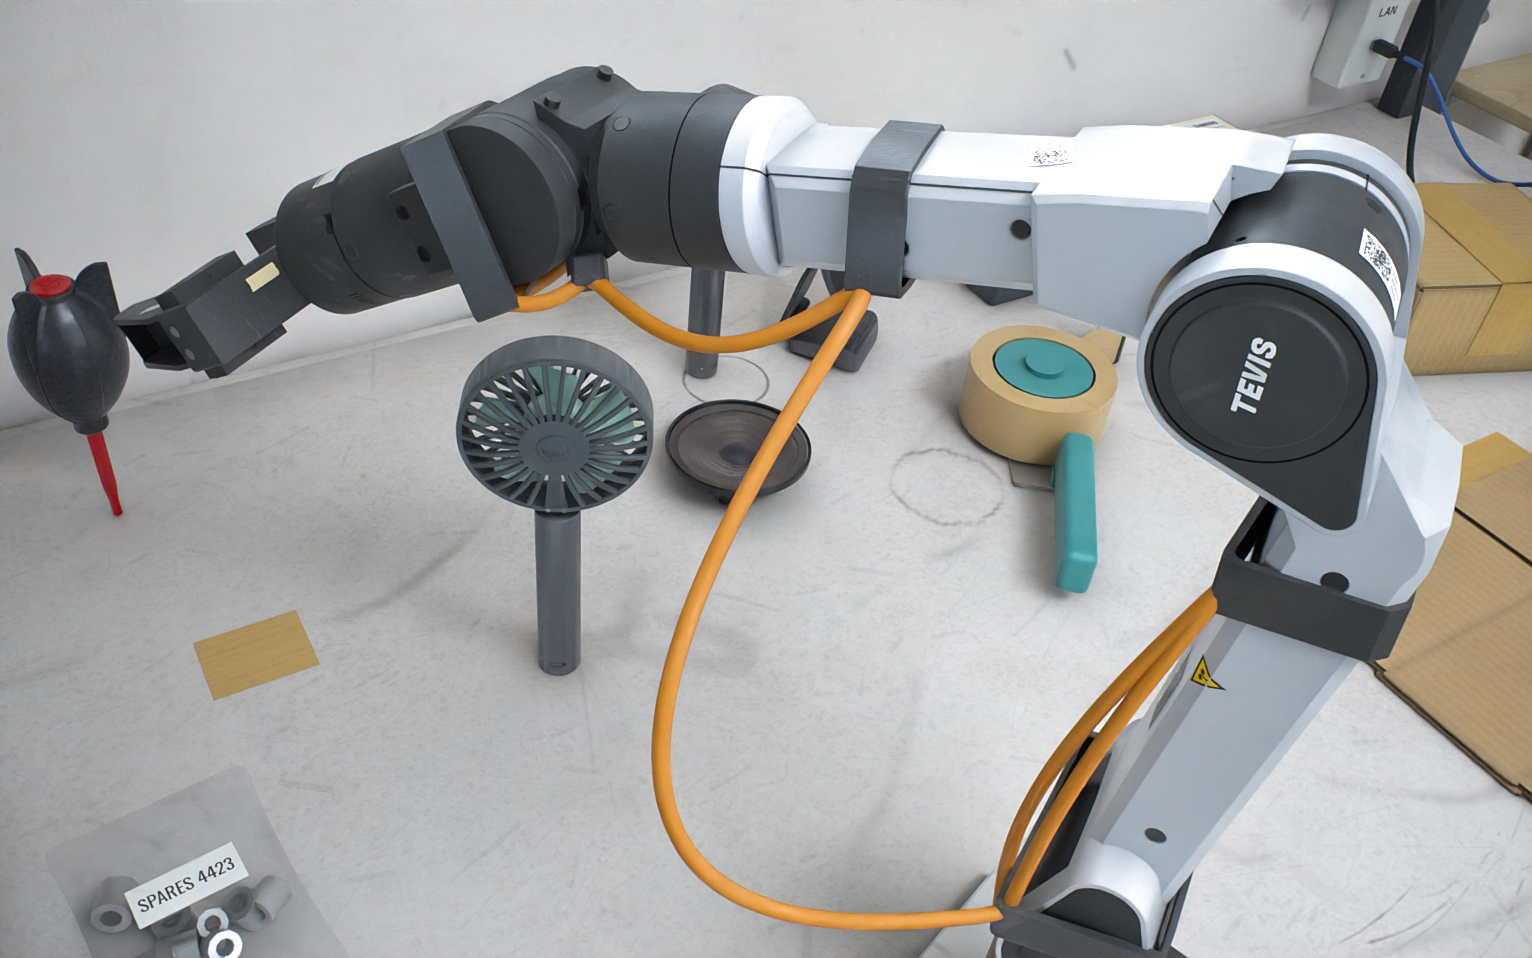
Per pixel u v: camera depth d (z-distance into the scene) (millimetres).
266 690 765
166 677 766
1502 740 802
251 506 879
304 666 780
